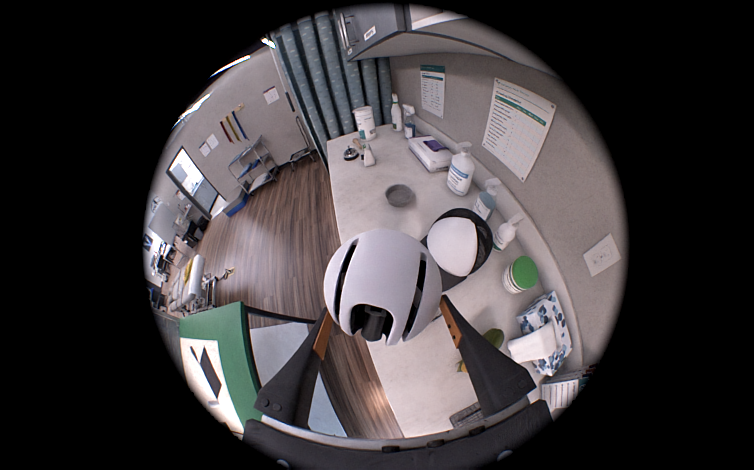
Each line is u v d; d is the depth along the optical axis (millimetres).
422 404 270
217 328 421
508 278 365
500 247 417
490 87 259
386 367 335
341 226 551
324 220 1769
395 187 581
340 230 544
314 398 742
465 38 83
